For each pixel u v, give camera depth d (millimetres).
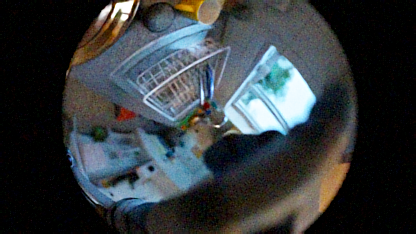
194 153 4105
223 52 459
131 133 1667
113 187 474
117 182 533
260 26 206
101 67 99
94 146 448
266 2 97
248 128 1079
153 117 513
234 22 264
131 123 1481
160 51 232
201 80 356
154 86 341
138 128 1792
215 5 127
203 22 166
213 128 1932
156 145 2327
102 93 146
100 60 84
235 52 398
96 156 415
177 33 210
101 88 134
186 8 105
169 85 379
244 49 346
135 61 185
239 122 1087
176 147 3981
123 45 118
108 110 806
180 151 4055
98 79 109
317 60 117
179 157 3972
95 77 96
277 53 344
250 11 177
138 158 1547
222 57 497
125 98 248
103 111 722
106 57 96
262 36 235
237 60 429
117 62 137
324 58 86
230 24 285
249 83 617
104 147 824
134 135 1603
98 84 117
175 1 105
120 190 598
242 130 1064
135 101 304
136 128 1719
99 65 90
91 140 569
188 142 4215
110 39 50
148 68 250
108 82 148
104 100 662
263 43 255
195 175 3381
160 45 208
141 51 175
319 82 151
